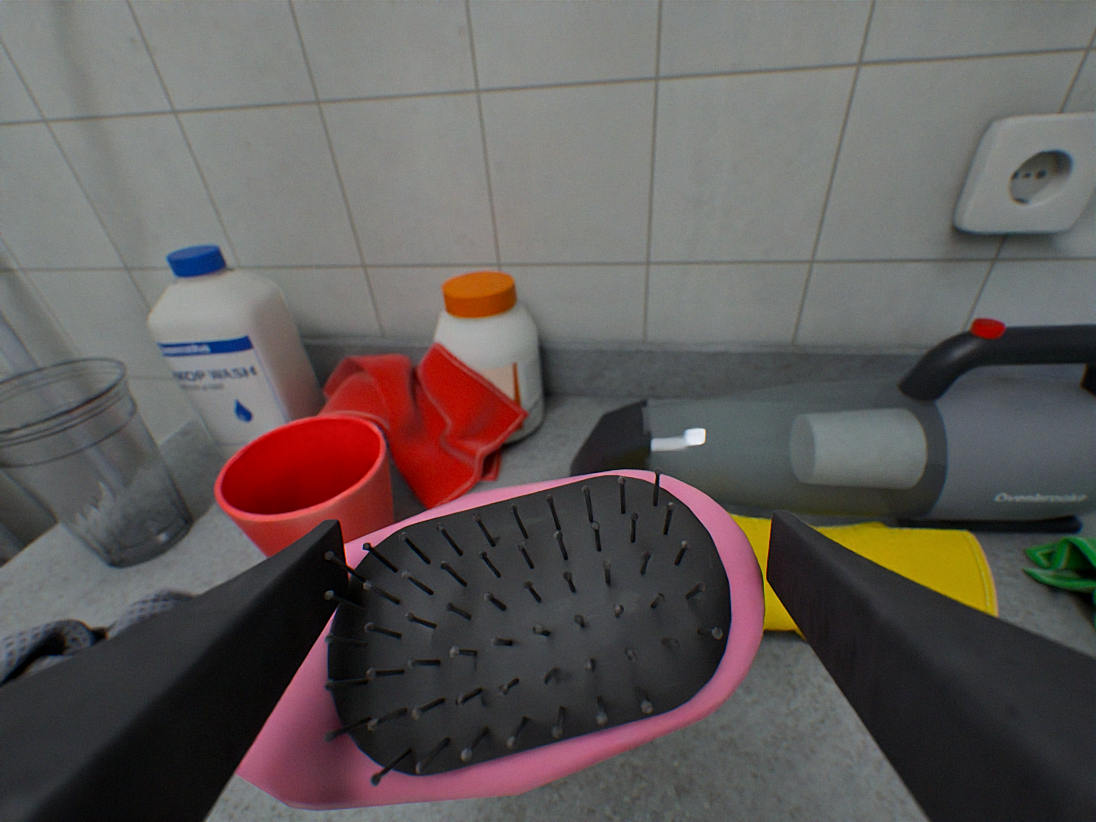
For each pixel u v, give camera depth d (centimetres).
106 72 46.1
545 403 54.5
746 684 28.8
